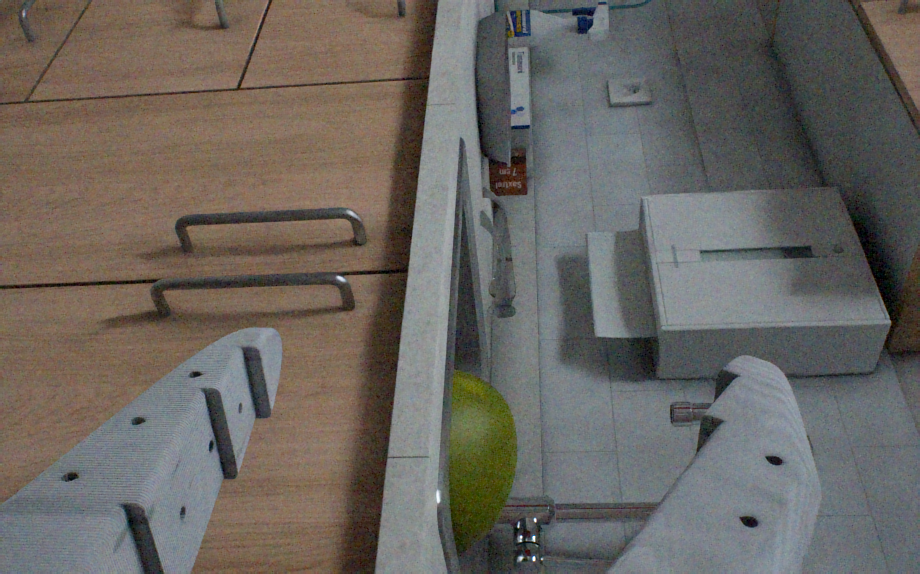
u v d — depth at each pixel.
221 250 0.824
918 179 1.157
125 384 0.723
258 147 0.930
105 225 0.866
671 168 1.608
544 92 1.808
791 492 0.088
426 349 0.689
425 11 1.092
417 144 0.908
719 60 1.828
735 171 1.586
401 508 0.596
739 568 0.079
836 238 1.298
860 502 1.127
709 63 1.824
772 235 1.315
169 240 0.841
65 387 0.727
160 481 0.092
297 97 0.988
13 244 0.859
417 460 0.621
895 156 1.229
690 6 1.984
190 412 0.102
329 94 0.986
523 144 1.550
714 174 1.585
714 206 1.370
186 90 1.020
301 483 0.643
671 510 0.085
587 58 1.879
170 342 0.751
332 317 0.753
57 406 0.714
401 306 0.754
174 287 0.745
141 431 0.098
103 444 0.096
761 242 1.307
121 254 0.834
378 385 0.698
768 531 0.083
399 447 0.630
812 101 1.590
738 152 1.621
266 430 0.678
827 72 1.503
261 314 0.763
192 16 1.139
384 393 0.692
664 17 1.962
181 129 0.966
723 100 1.733
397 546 0.577
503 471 0.780
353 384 0.701
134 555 0.090
